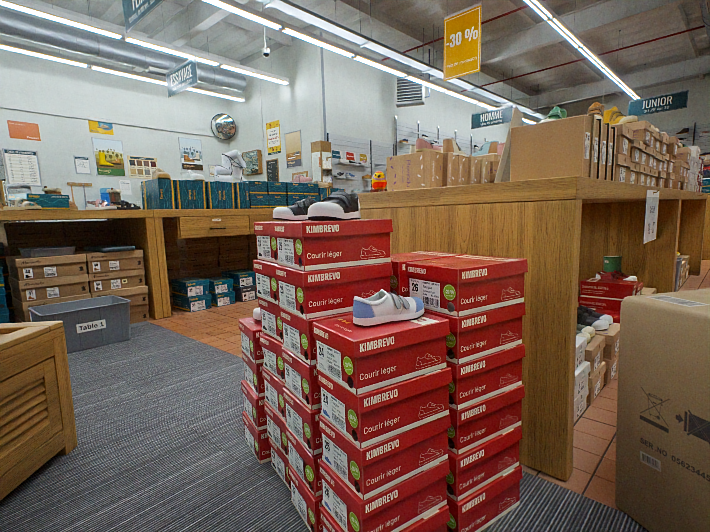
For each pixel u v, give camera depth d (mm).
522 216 1089
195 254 3807
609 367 1675
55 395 1271
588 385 1512
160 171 3070
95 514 1047
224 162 3940
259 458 1213
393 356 756
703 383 796
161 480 1164
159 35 7668
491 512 958
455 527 903
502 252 1137
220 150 10192
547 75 11443
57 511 1066
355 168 8846
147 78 7992
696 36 9378
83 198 8173
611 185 1248
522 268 929
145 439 1381
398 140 9884
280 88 8761
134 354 2252
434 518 857
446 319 822
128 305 2508
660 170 2143
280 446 1097
